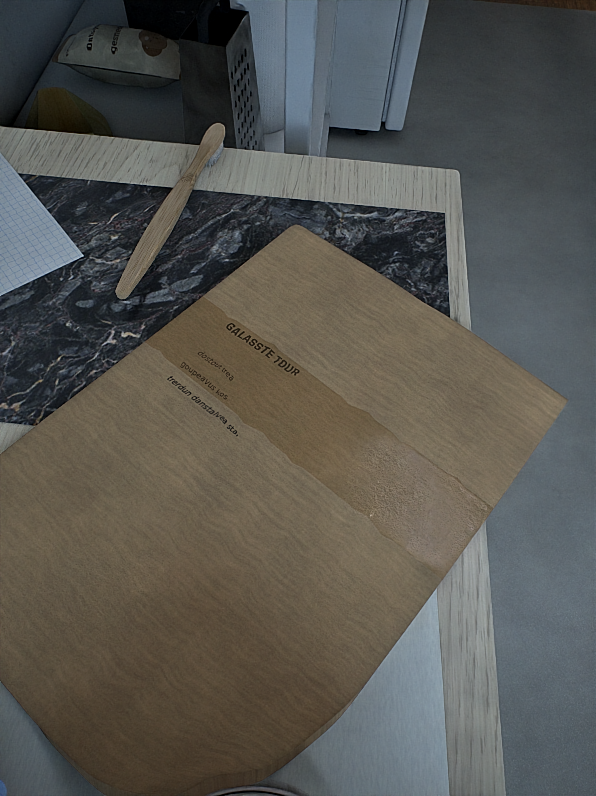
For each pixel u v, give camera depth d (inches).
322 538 11.11
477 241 57.45
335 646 10.04
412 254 15.27
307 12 17.77
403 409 12.55
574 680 37.14
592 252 57.25
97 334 13.55
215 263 14.85
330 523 11.26
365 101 60.88
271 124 31.79
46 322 13.68
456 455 12.08
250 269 14.56
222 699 9.21
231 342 13.34
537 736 35.44
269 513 11.31
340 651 9.99
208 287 14.42
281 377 12.84
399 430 12.28
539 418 12.81
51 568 10.58
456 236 15.80
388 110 61.71
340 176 16.89
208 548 10.92
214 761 8.00
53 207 15.69
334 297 14.12
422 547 11.11
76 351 13.28
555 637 38.45
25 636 9.97
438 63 73.82
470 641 10.44
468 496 11.66
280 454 11.95
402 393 12.76
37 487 11.40
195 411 12.33
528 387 13.19
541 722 35.84
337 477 11.72
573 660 37.75
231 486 11.57
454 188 16.82
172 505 11.28
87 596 10.35
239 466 11.77
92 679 9.58
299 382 12.80
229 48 23.33
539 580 40.36
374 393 12.74
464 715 9.82
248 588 10.56
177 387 12.66
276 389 12.67
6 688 9.53
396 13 53.38
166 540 10.96
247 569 10.74
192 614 10.26
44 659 9.80
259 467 11.80
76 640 9.98
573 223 59.31
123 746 8.51
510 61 74.68
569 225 59.14
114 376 12.78
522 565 40.86
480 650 10.37
